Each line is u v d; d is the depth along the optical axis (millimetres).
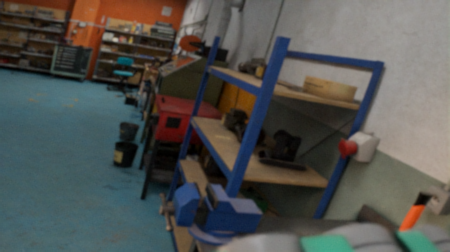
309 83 1601
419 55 1250
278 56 1311
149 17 8707
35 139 3743
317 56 1957
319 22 2060
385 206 1253
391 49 1411
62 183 2840
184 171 2347
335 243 254
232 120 2245
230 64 3691
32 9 8031
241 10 3742
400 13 1386
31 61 8208
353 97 1514
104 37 8301
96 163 3454
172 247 2248
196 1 7195
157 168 3135
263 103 1357
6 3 7847
